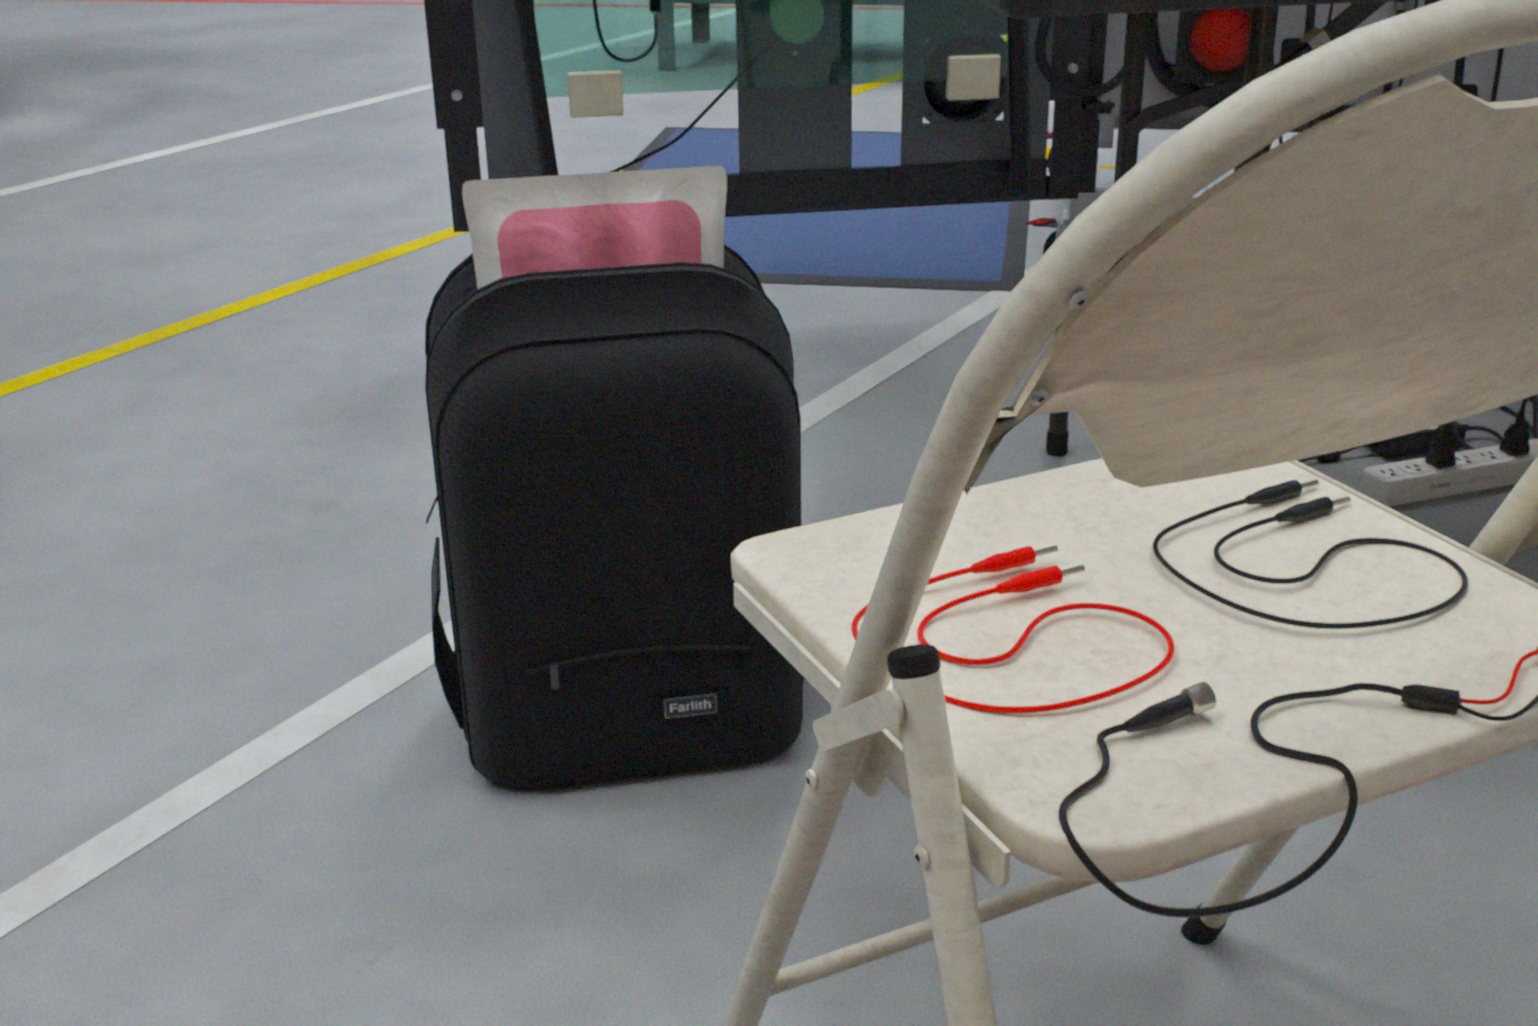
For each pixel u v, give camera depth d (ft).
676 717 4.942
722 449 4.616
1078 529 3.323
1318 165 1.962
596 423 4.505
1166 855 2.383
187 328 8.973
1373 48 1.894
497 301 4.556
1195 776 2.520
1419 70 1.935
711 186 4.768
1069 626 2.971
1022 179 8.568
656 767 5.035
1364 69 1.896
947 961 2.433
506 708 4.852
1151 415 2.211
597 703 4.899
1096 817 2.424
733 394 4.566
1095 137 8.911
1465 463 6.857
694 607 4.818
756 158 8.508
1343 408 2.371
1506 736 2.645
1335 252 2.053
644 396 4.514
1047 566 3.183
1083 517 3.370
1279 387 2.245
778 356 4.728
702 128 13.230
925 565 2.308
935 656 2.381
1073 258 1.957
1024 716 2.687
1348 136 1.947
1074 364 2.081
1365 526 3.289
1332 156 1.960
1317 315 2.135
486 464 4.516
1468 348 2.354
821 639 2.914
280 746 5.264
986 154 8.691
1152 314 2.044
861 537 3.291
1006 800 2.460
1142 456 2.297
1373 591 3.062
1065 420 7.213
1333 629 2.947
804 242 10.249
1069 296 1.981
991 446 2.176
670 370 4.526
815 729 2.660
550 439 4.500
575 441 4.519
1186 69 9.298
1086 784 2.482
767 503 4.724
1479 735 2.617
